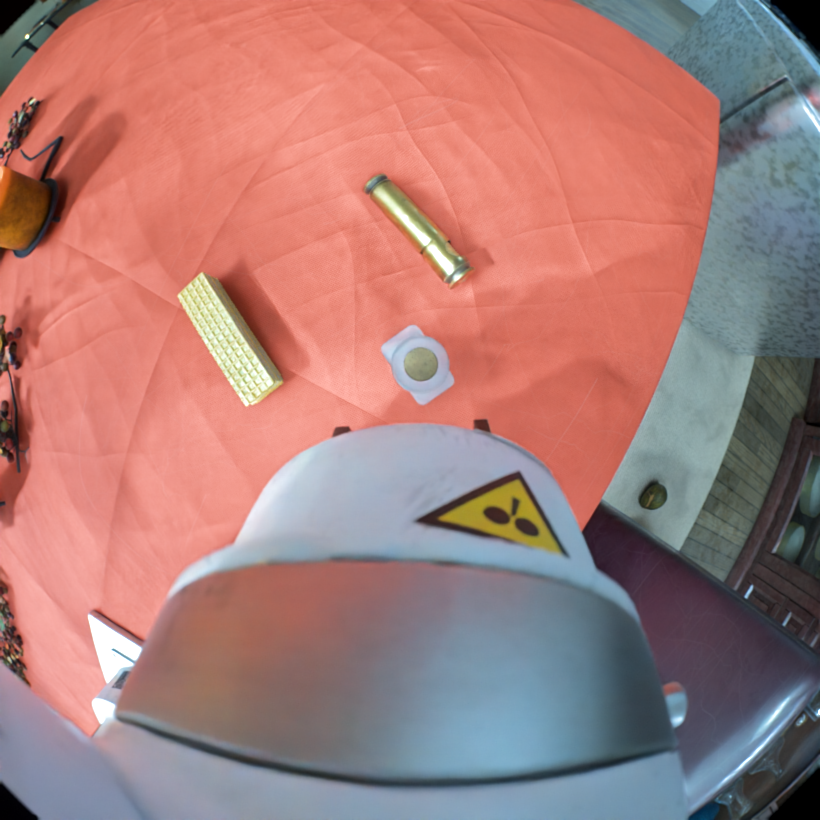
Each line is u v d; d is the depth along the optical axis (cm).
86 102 22.8
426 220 23.3
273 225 25.3
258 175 24.9
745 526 108.1
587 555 6.0
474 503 5.9
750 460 105.2
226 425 26.8
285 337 26.2
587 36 22.4
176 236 25.3
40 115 22.2
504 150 24.6
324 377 26.5
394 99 24.1
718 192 43.7
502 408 26.6
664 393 102.2
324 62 23.6
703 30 28.1
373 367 26.4
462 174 24.9
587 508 27.3
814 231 28.4
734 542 108.7
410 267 25.7
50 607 29.5
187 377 26.5
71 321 25.9
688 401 102.4
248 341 24.2
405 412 26.7
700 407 102.6
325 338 26.2
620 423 26.6
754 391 102.4
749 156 30.3
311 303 25.9
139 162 24.4
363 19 22.8
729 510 107.1
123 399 26.7
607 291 25.7
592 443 26.8
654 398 102.4
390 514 5.7
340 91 24.0
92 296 25.7
